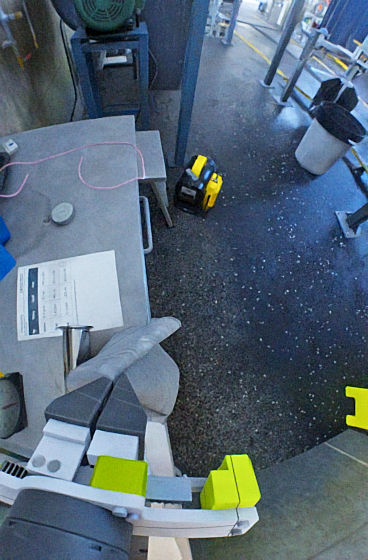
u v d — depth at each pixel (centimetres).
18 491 5.3
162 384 22.2
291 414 106.9
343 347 124.3
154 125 177.2
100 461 6.7
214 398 107.6
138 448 9.0
